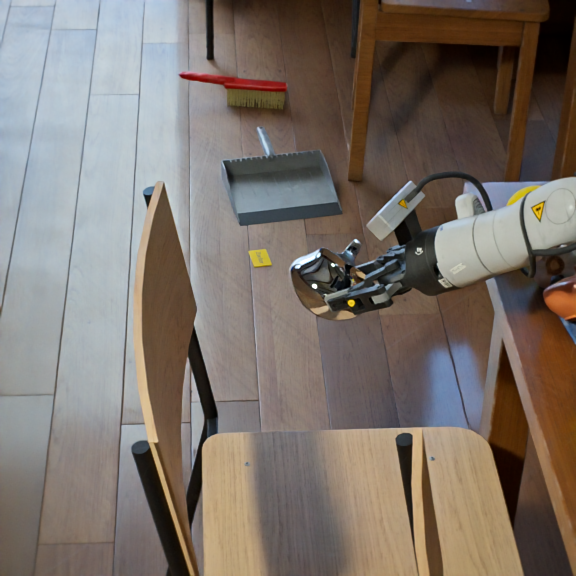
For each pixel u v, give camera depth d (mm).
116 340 2814
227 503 1803
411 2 3058
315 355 2787
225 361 2766
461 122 3571
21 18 4017
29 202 3225
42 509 2426
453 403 2676
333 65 3816
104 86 3692
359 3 3695
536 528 2412
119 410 2641
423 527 1264
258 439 1904
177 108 3601
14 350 2783
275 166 3346
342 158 3414
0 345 2795
